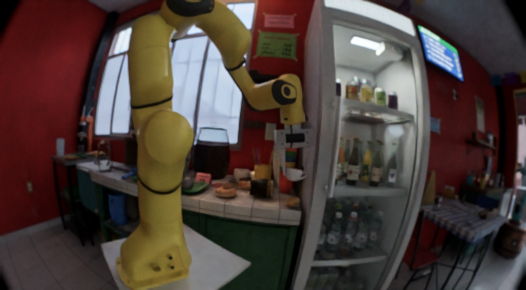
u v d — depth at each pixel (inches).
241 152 48.36
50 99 30.75
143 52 9.98
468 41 28.34
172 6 9.56
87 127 51.98
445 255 38.97
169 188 12.83
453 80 39.01
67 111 41.35
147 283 10.13
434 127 42.09
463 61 36.57
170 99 14.30
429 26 38.01
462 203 30.10
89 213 50.21
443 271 30.69
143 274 10.43
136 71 10.26
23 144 19.70
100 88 54.40
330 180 21.44
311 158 28.16
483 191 27.27
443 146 42.08
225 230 27.50
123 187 27.89
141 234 12.11
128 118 53.68
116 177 29.26
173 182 12.98
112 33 50.83
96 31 43.04
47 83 27.07
